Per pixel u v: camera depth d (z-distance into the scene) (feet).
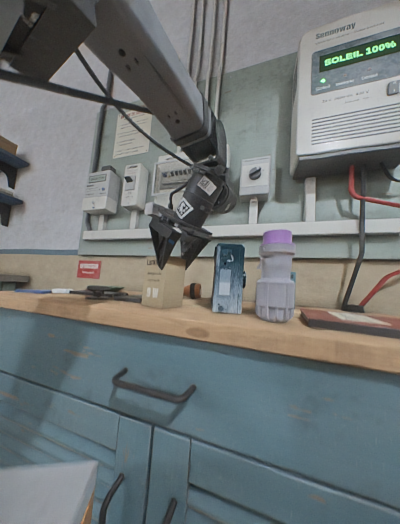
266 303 0.893
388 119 1.506
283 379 0.727
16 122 4.057
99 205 2.593
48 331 1.157
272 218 2.070
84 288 2.915
